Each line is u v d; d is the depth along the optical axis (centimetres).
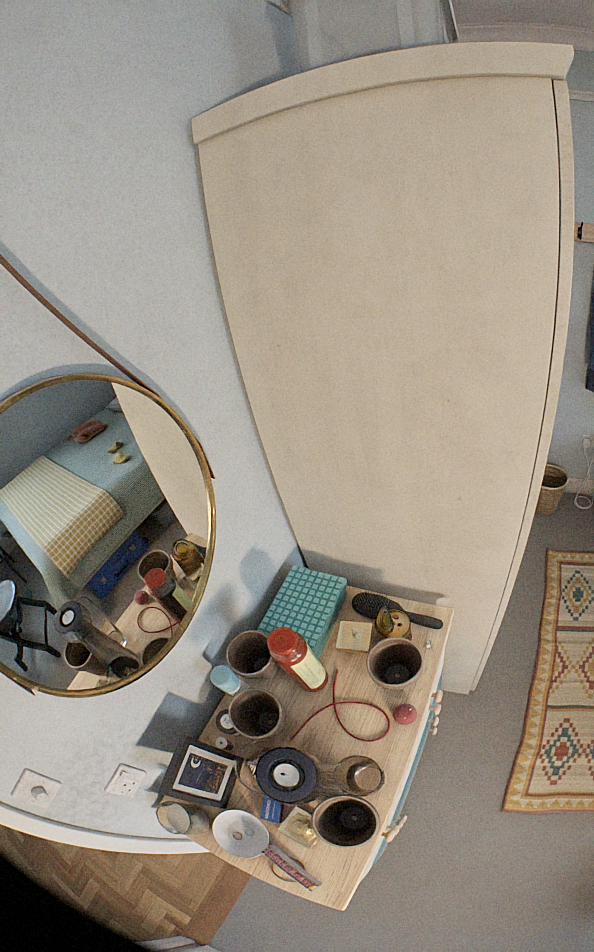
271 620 72.6
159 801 33.9
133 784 30.0
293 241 49.8
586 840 53.3
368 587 94.5
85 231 32.1
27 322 27.2
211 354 60.5
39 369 29.9
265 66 52.5
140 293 43.7
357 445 67.1
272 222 49.0
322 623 72.1
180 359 53.6
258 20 43.6
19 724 16.4
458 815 78.8
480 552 72.8
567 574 178.0
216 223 51.4
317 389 63.1
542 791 81.3
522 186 37.0
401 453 64.9
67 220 29.0
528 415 53.3
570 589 169.3
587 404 199.3
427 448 62.5
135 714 38.3
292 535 93.0
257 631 67.1
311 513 83.3
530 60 26.5
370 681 65.0
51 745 19.7
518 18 88.6
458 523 70.0
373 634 75.5
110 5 15.0
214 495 64.0
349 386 60.7
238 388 68.9
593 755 89.5
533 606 165.3
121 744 32.7
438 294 48.1
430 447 62.2
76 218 30.2
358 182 42.6
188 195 47.6
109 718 32.8
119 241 37.9
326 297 53.3
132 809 26.5
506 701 123.4
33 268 26.3
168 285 48.5
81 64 18.7
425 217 42.9
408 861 60.7
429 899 41.7
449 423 58.5
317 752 50.3
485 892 41.6
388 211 43.8
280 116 39.3
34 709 20.3
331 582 82.0
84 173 28.7
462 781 93.0
